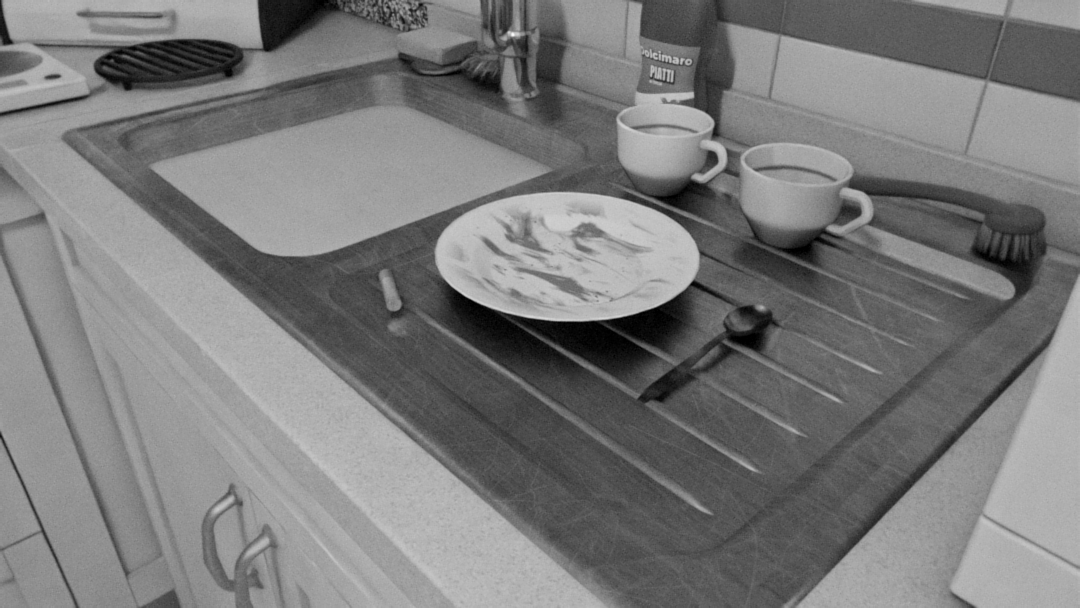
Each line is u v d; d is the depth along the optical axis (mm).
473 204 726
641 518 425
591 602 376
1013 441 318
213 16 1128
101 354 987
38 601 1158
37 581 1145
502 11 919
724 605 372
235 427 674
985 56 676
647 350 551
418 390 503
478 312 589
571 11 999
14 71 969
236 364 528
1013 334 560
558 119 914
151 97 975
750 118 842
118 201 732
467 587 383
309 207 816
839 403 505
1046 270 635
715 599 375
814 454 466
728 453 464
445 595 382
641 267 630
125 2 1127
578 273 622
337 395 502
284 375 519
